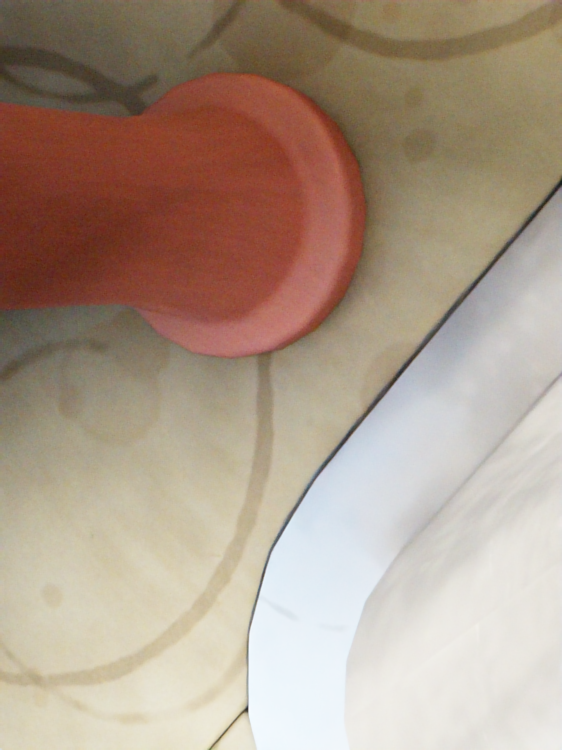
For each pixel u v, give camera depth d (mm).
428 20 152
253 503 191
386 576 185
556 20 146
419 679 224
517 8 147
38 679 223
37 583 214
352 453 179
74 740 225
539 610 285
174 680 210
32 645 220
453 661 238
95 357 192
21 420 202
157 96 170
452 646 238
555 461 231
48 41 173
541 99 151
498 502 217
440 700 232
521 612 274
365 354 174
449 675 236
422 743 222
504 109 153
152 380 189
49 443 202
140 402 192
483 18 149
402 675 217
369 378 176
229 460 190
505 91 152
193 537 198
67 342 193
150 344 187
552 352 162
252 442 187
